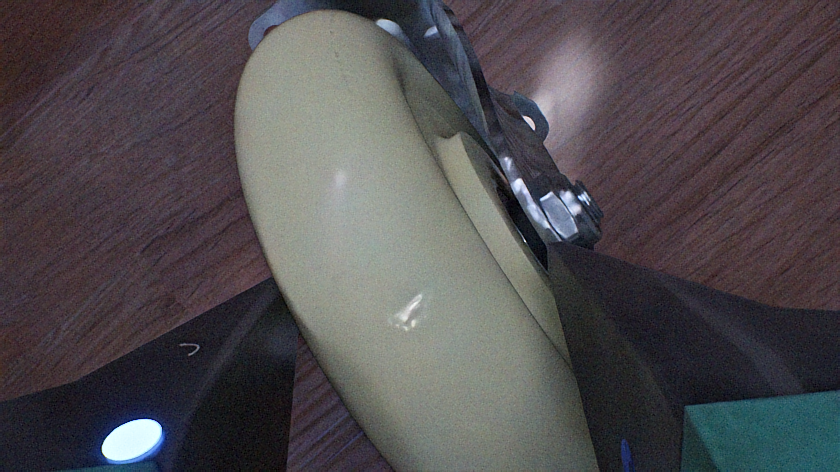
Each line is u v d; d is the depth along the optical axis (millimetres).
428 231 94
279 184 98
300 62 109
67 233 357
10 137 359
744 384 61
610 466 86
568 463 96
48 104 359
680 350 67
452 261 94
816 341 66
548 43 361
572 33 362
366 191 94
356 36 120
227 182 358
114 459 61
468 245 97
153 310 356
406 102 114
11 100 359
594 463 99
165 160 359
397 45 145
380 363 91
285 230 97
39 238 357
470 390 91
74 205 358
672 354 67
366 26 130
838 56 362
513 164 140
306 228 95
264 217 101
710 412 55
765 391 60
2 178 358
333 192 95
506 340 94
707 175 359
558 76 361
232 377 79
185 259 357
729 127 360
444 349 90
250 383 85
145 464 57
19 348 355
